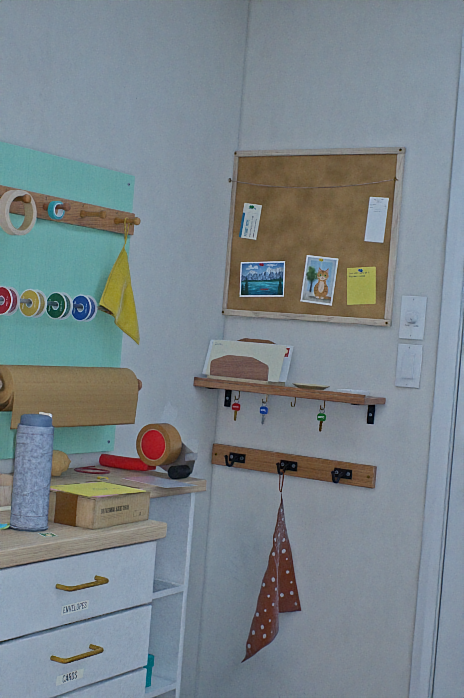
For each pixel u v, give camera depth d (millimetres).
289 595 3162
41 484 1911
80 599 1921
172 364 3107
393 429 3013
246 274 3260
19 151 2527
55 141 2645
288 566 3159
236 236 3282
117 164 2843
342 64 3128
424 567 2940
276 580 3088
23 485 1904
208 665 3306
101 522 1983
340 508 3091
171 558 2775
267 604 3075
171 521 2779
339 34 3135
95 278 2783
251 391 3097
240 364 3148
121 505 2031
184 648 3262
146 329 2996
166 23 2969
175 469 2706
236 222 3284
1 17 2468
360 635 3047
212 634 3302
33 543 1808
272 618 3071
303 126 3188
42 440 1907
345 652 3069
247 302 3256
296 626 3153
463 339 2918
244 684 3238
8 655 1781
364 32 3094
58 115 2647
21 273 2562
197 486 2716
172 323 3093
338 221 3106
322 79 3160
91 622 1951
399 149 3007
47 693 1867
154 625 2797
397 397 3010
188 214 3118
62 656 1892
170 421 3120
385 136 3051
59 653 1885
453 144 2946
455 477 2918
